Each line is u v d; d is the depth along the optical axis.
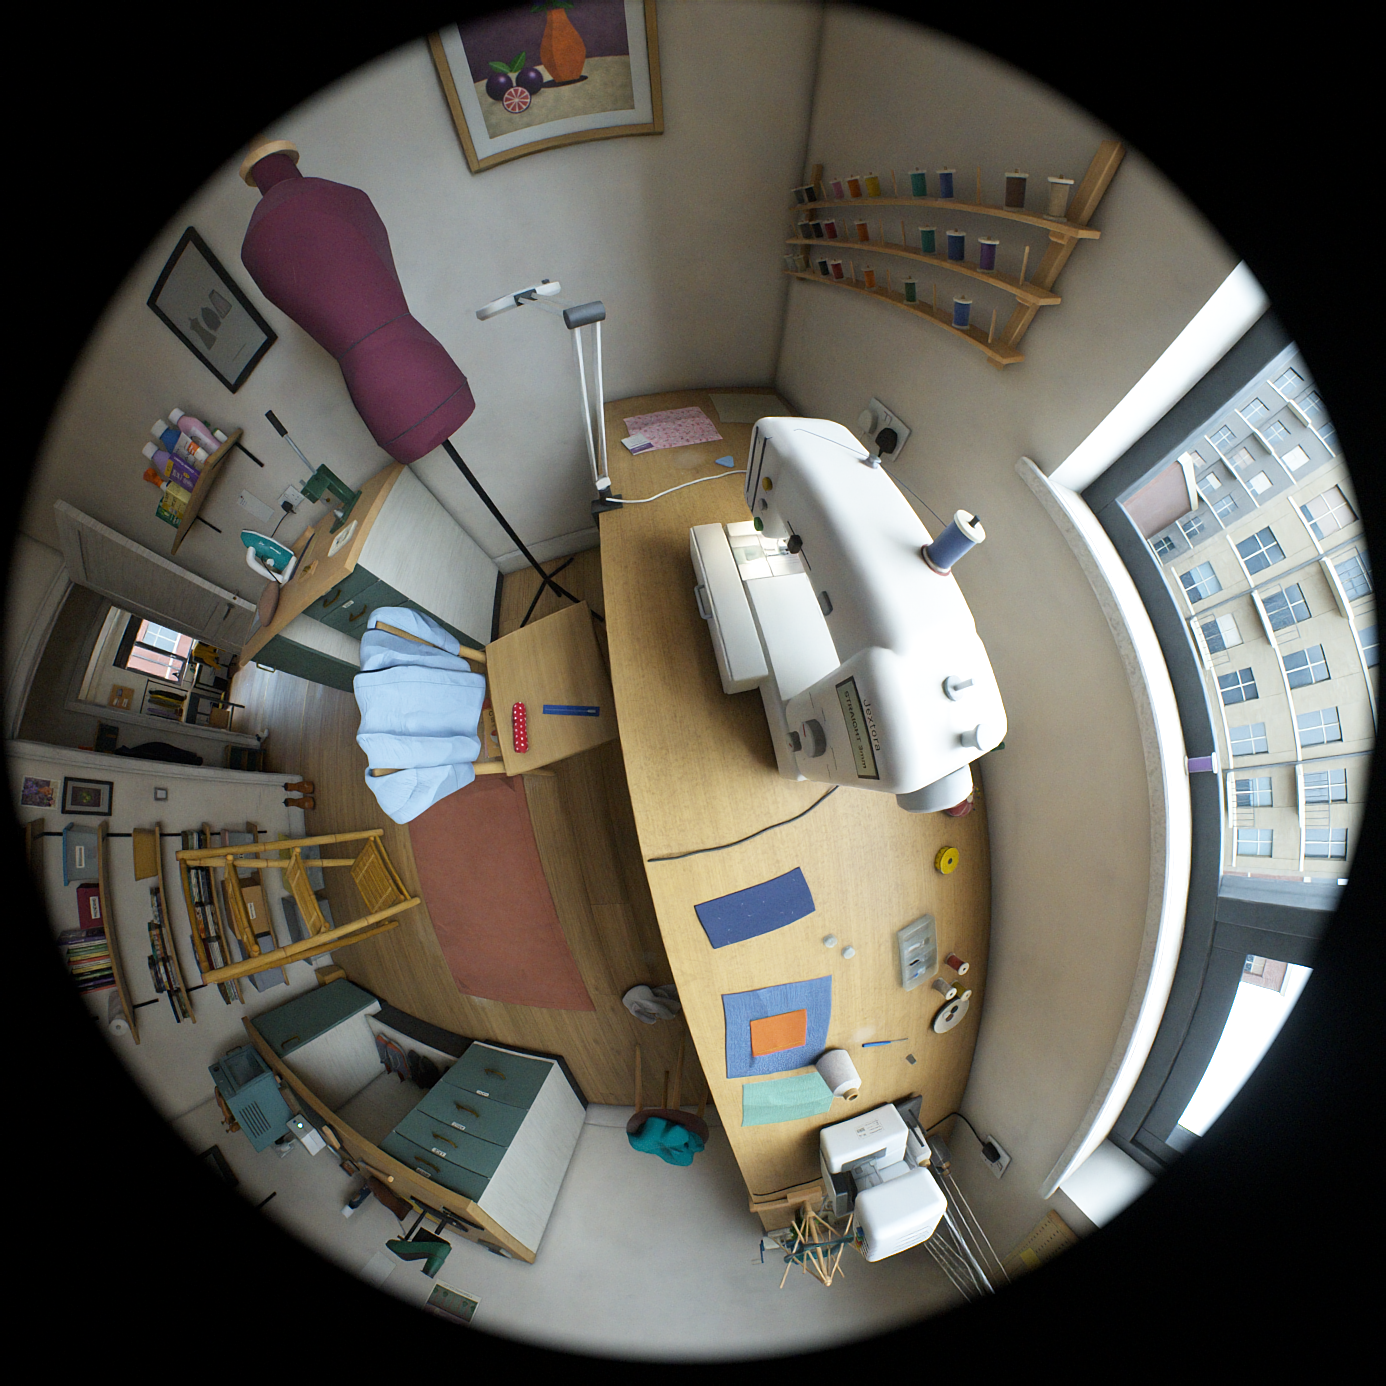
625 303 0.427
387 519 0.599
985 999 0.210
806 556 0.236
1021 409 0.149
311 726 1.222
